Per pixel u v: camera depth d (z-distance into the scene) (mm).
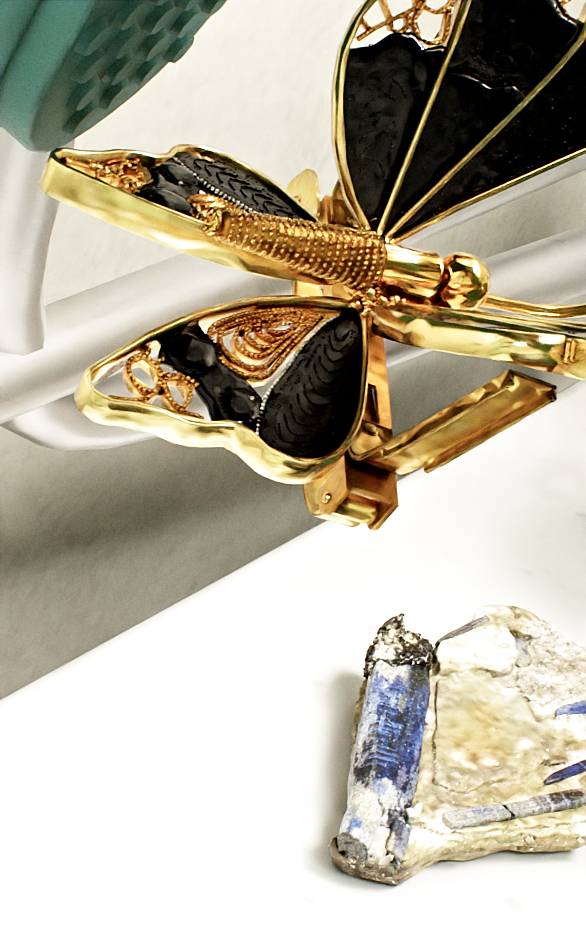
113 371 146
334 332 152
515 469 611
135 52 155
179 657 490
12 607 521
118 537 549
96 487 525
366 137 156
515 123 158
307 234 150
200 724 471
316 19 496
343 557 546
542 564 571
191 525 581
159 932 413
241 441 145
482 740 471
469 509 585
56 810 434
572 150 159
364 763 454
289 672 497
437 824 446
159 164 157
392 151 156
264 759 467
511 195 532
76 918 409
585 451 633
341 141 155
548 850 466
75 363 396
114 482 532
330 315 154
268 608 517
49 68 142
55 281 462
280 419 146
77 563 538
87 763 449
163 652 490
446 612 538
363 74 155
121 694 472
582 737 484
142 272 424
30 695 463
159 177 156
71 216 454
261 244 149
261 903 428
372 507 150
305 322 152
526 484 606
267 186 162
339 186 166
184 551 586
